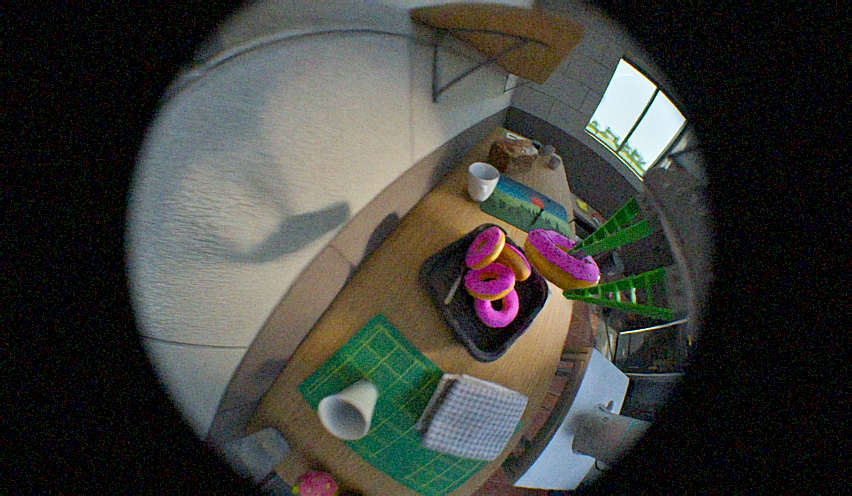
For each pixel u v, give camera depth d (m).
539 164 0.642
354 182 0.210
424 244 0.379
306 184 0.143
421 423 0.163
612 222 0.075
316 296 0.248
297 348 0.238
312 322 0.265
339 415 0.131
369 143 0.190
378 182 0.258
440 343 0.266
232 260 0.088
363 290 0.319
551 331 0.258
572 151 0.926
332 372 0.218
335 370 0.222
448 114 0.313
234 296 0.096
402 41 0.101
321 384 0.200
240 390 0.089
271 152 0.088
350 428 0.114
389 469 0.100
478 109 0.452
